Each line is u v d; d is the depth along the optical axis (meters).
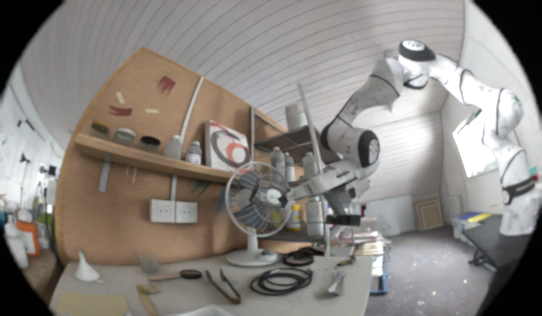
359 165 0.349
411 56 0.210
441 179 2.024
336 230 0.662
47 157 1.089
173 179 0.493
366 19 0.570
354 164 0.356
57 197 0.140
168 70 0.542
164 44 0.769
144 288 0.167
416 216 2.259
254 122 1.026
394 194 2.805
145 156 0.336
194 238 0.488
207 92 0.736
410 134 2.049
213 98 0.764
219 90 0.817
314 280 0.287
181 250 0.427
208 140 0.610
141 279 0.203
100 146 0.231
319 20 0.684
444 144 1.696
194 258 0.451
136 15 0.368
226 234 0.611
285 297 0.218
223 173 0.551
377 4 0.382
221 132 0.688
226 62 1.123
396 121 2.058
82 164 0.236
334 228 0.727
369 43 0.813
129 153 0.298
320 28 0.763
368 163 0.332
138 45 0.670
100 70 0.707
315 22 0.709
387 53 0.838
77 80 0.616
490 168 0.538
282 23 0.742
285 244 0.931
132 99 0.401
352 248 0.962
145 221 0.369
